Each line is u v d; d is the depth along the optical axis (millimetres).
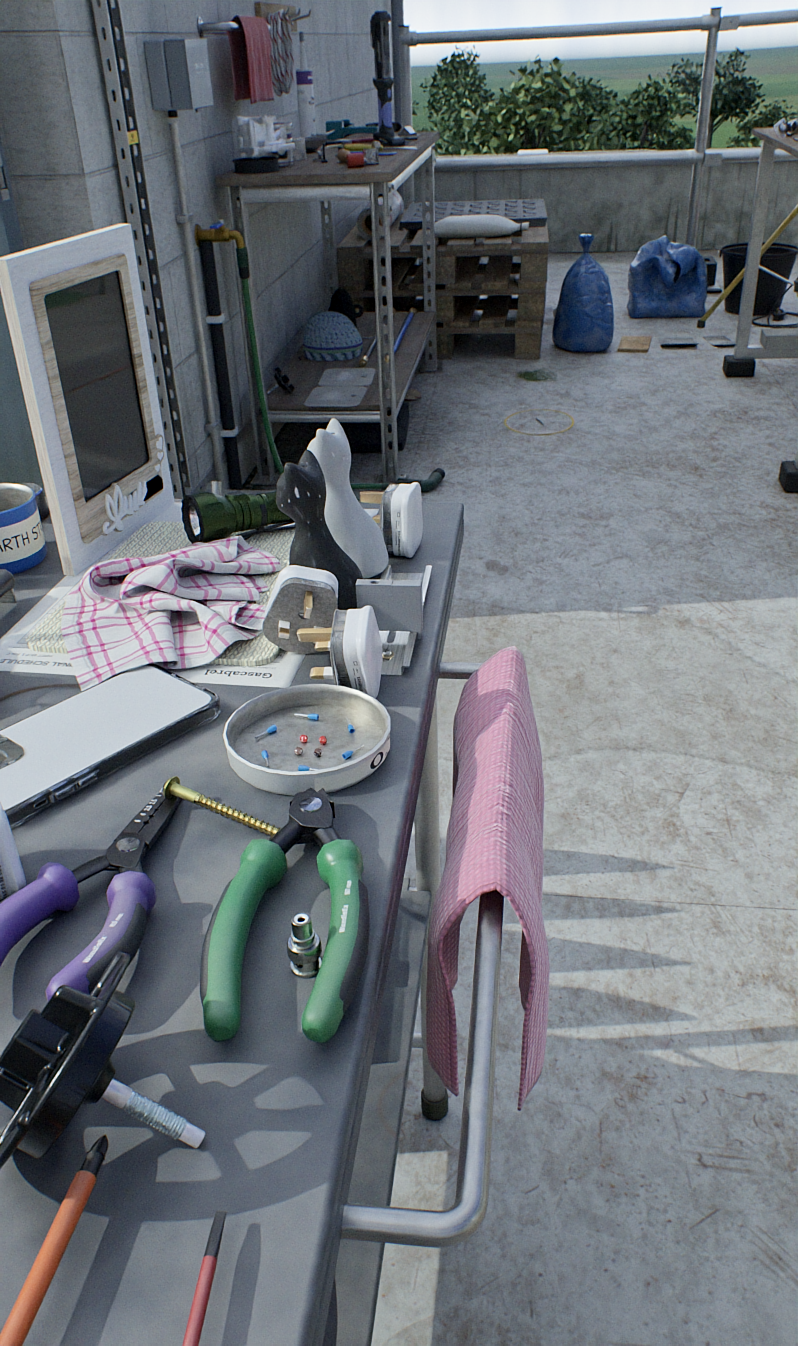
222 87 2853
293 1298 336
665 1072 1316
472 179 6184
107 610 741
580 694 2077
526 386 3935
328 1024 409
